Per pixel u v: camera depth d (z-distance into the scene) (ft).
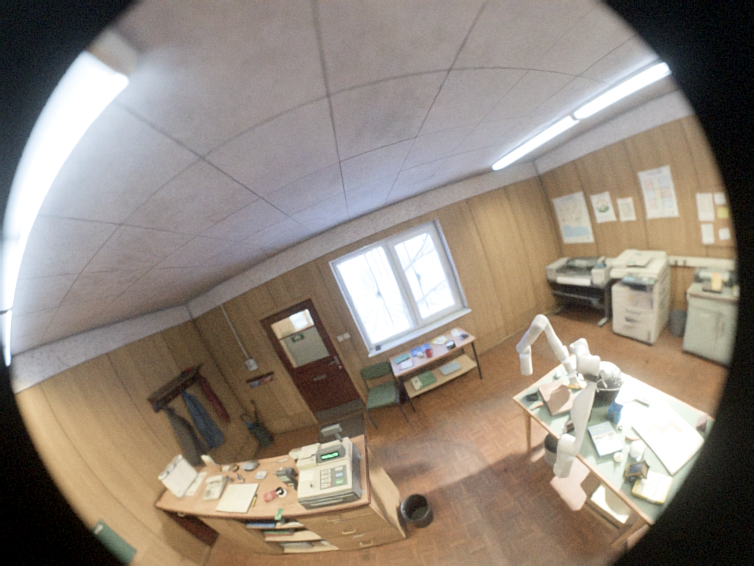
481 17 0.972
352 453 3.814
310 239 8.710
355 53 1.294
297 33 0.922
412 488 4.893
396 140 3.312
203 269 5.492
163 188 1.753
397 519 3.596
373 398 8.289
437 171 6.152
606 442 1.923
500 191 8.984
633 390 2.301
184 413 6.074
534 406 3.646
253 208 3.624
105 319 3.859
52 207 0.676
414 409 8.248
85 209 1.080
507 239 9.314
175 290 5.791
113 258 2.127
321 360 9.463
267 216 4.345
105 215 1.385
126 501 2.087
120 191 1.312
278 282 8.886
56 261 1.113
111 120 0.671
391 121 2.655
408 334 9.930
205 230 3.374
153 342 6.089
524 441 4.682
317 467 3.459
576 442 1.815
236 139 1.772
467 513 3.505
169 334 7.048
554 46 1.221
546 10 0.694
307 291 9.020
